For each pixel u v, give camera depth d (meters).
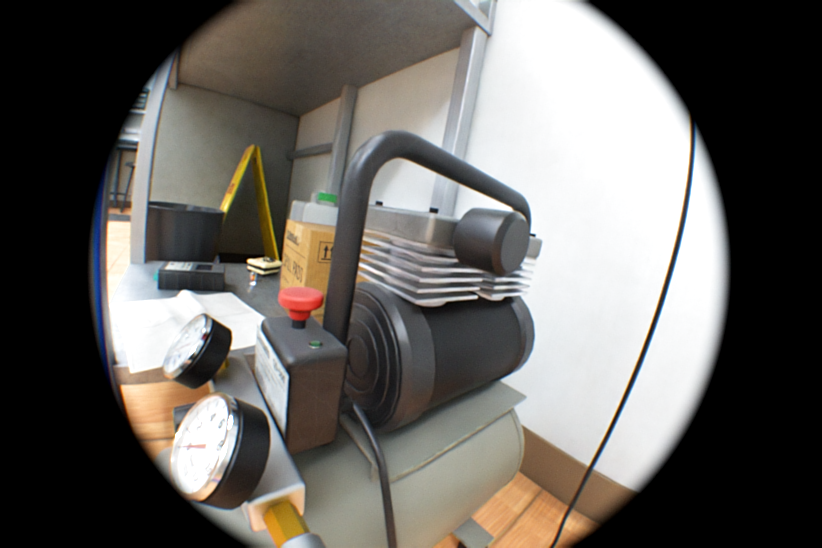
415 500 0.217
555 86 0.459
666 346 0.339
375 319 0.207
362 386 0.221
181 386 0.523
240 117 1.222
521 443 0.330
